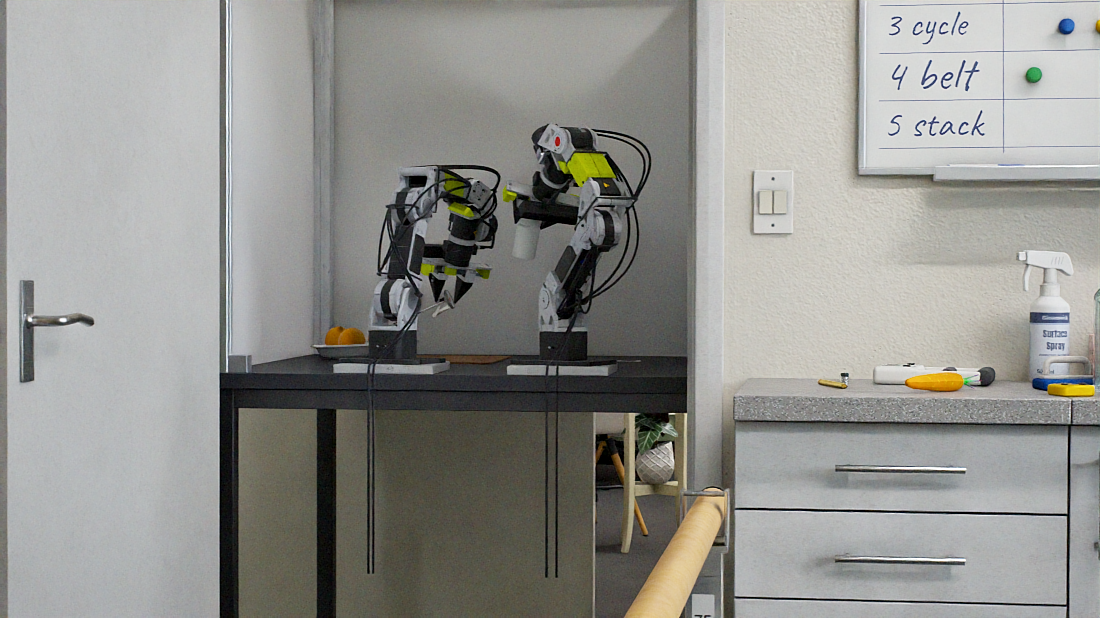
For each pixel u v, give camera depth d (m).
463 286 4.531
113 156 3.422
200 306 3.845
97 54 3.352
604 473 11.099
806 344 3.799
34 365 3.119
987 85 3.733
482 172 5.066
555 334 4.180
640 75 5.013
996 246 3.749
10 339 3.035
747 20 3.803
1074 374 3.734
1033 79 3.698
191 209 3.794
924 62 3.748
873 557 3.261
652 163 5.014
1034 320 3.646
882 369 3.602
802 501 3.317
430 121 5.080
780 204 3.789
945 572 3.288
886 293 3.777
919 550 3.293
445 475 5.214
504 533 5.196
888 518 3.299
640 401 4.097
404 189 4.298
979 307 3.755
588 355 5.042
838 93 3.783
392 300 4.225
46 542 3.166
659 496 10.001
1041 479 3.265
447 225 5.079
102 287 3.379
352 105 5.103
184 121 3.754
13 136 3.041
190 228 3.789
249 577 5.288
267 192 4.647
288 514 5.271
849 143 3.781
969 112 3.738
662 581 1.698
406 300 4.233
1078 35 3.710
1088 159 3.711
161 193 3.642
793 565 3.321
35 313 3.121
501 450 5.193
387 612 5.241
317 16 5.069
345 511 5.251
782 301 3.803
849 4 3.777
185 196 3.762
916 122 3.752
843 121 3.782
